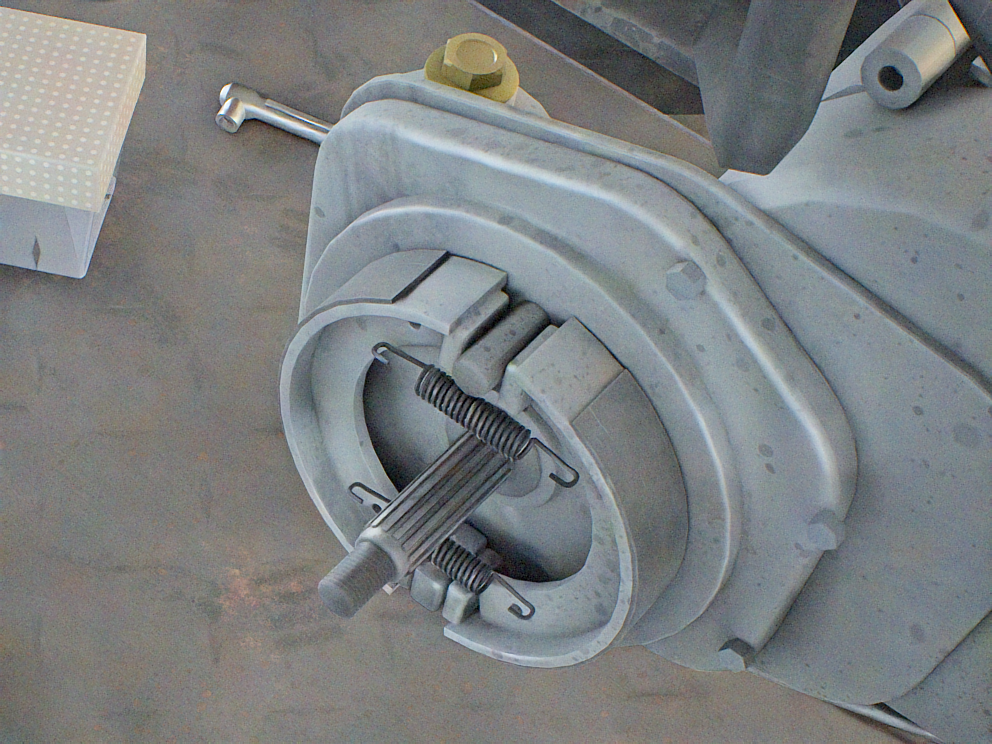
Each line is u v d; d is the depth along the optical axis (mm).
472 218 499
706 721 790
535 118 495
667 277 468
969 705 523
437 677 793
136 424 857
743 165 215
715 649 551
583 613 544
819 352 476
